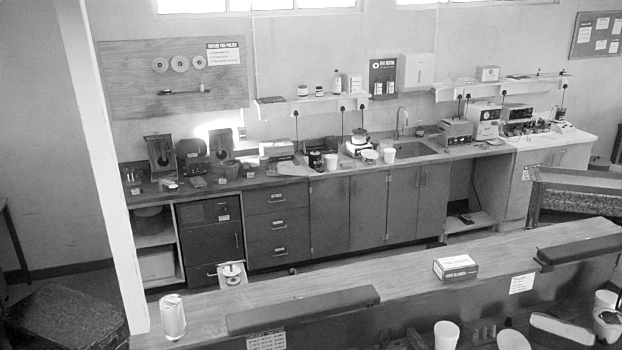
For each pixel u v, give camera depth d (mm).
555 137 4405
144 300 1557
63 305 3134
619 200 3682
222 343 1723
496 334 1976
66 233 3909
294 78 3968
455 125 4123
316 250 3998
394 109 4350
